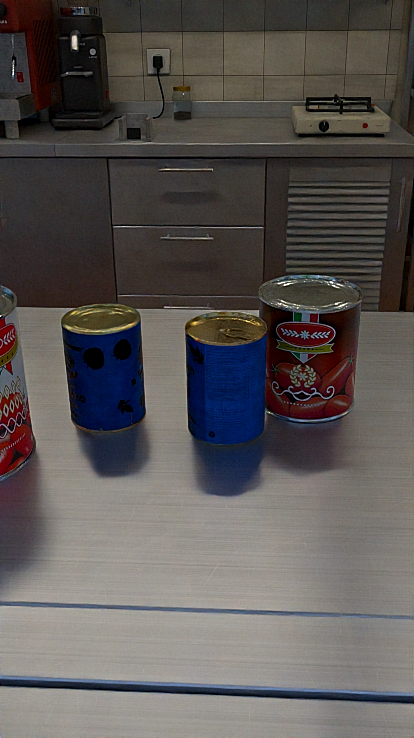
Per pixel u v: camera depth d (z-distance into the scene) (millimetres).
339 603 508
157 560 549
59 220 2419
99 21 2527
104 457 677
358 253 2417
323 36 2671
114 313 716
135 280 2495
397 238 2380
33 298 2546
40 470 658
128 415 716
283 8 2639
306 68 2722
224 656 467
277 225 2384
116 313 716
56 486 636
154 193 2362
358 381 810
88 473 653
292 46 2692
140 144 2283
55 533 579
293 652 469
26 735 417
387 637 480
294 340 693
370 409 753
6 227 2440
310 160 2289
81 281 2508
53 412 754
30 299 2548
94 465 665
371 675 452
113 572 538
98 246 2450
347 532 576
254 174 2317
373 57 2692
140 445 695
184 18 2672
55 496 623
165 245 2435
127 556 553
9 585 527
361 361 856
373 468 656
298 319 683
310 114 2394
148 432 716
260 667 459
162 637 481
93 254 2463
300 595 515
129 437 708
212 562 546
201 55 2723
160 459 673
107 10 2676
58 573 537
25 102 2387
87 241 2445
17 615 500
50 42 2625
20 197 2393
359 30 2656
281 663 461
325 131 2315
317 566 541
